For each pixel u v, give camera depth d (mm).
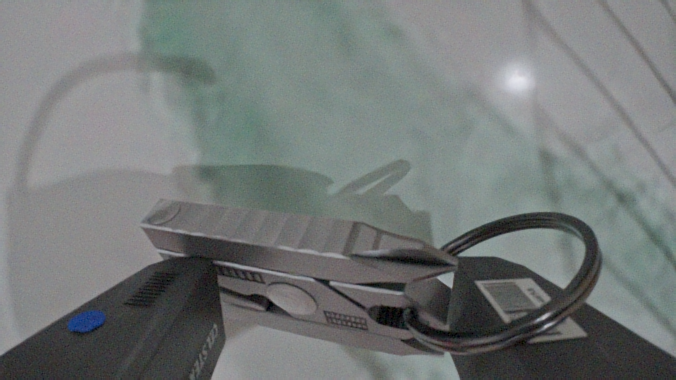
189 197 153
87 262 151
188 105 154
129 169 153
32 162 152
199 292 82
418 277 72
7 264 150
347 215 154
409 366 151
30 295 150
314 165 154
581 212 155
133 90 154
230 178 153
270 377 150
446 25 157
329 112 155
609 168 156
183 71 155
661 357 54
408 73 156
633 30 159
